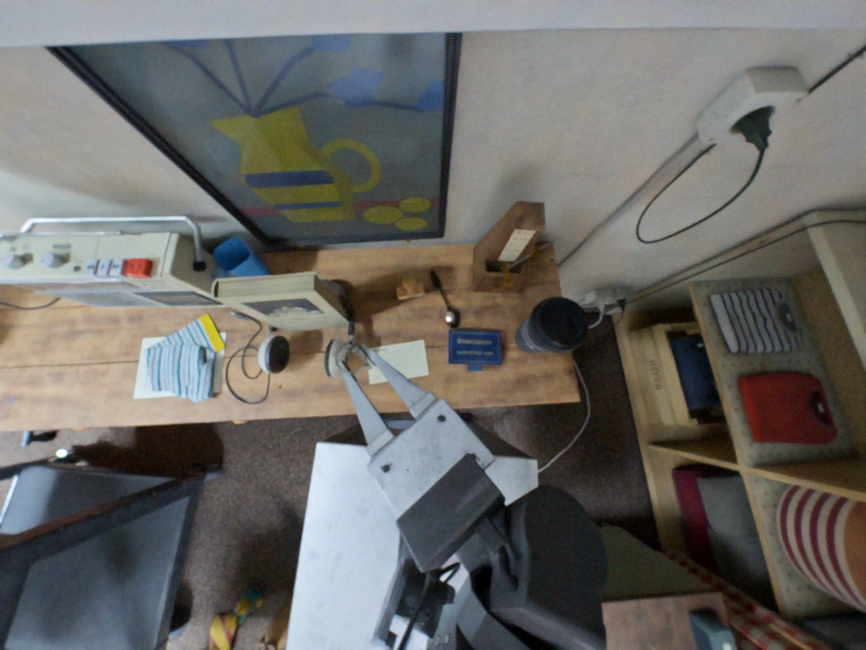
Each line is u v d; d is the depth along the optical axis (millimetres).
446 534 170
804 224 631
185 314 620
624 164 467
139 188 461
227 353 600
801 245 735
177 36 97
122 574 938
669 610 705
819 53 313
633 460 1224
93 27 93
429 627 353
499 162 450
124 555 952
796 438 822
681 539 1118
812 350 913
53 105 326
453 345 590
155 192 472
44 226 541
